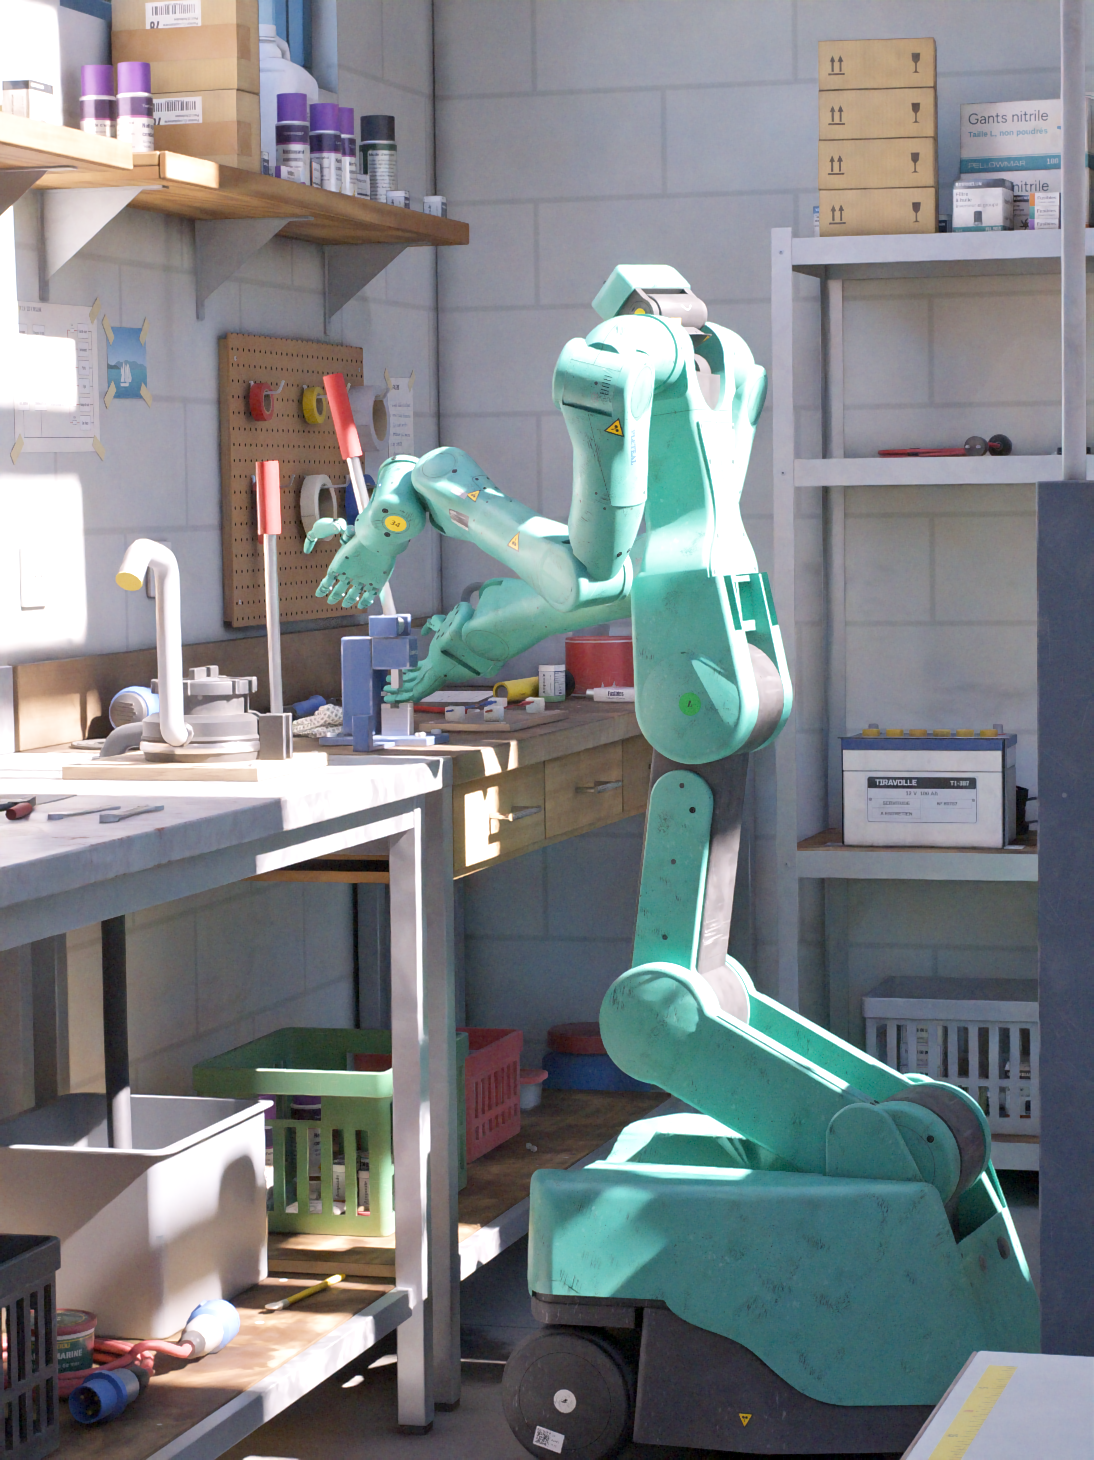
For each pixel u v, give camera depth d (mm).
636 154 6636
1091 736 3250
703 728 4541
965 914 6561
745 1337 4398
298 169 5445
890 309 6524
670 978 4579
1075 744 3254
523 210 6703
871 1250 4406
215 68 5172
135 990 5350
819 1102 4517
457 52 6718
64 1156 4430
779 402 6135
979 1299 4451
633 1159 4870
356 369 6249
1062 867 3265
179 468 5509
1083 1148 3277
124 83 5036
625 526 4444
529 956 6798
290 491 5927
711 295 6615
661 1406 4428
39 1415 3869
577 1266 4463
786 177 6561
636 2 6617
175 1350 4222
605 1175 4516
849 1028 6636
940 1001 6204
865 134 6114
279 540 5878
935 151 6142
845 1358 4385
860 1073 4668
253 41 5217
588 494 4425
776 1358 4384
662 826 4606
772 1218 4412
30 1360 3842
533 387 6721
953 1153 4467
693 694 4543
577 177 6670
